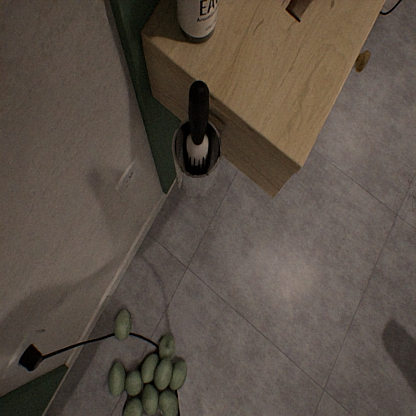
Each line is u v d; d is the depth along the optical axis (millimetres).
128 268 1276
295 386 1240
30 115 429
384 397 1252
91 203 720
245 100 523
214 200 1337
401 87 1460
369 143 1412
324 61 540
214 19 507
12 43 357
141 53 569
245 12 547
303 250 1323
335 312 1291
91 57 486
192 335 1249
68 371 1194
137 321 1246
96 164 655
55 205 588
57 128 491
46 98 441
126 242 1133
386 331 1290
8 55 359
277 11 551
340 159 1394
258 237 1322
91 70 500
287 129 519
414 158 1411
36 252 607
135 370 1171
